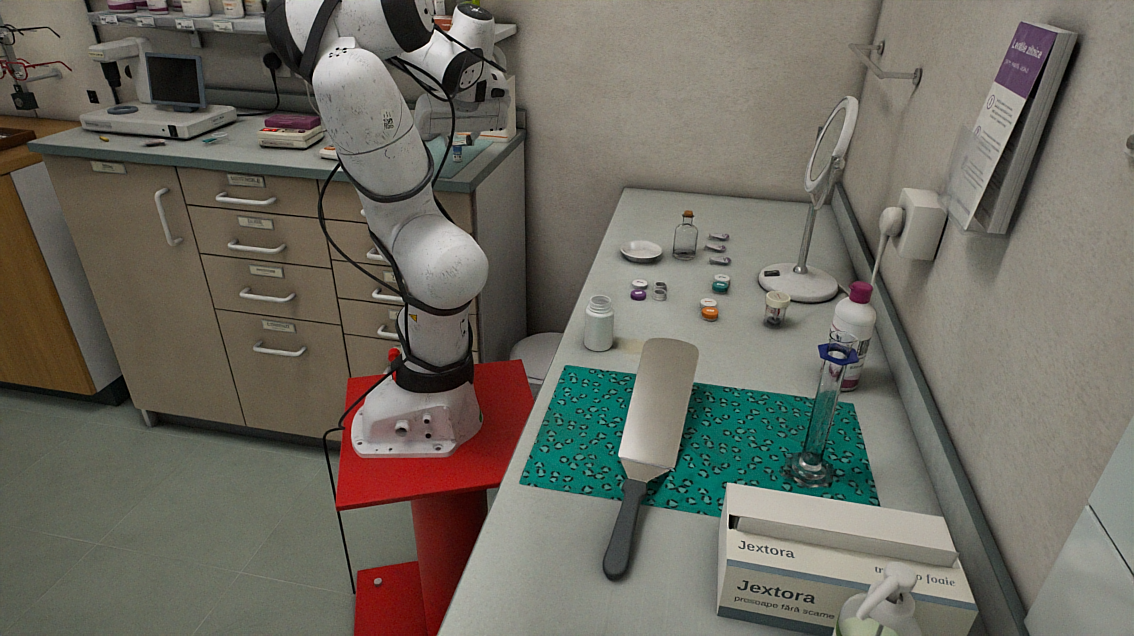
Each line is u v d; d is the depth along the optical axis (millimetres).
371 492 1044
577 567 749
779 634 683
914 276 1077
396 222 996
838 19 1560
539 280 2053
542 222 1959
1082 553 553
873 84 1510
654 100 1730
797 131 1694
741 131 1722
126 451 2006
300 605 1565
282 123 1621
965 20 991
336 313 1712
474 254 946
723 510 767
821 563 667
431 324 1025
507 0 1689
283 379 1861
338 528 1765
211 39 1902
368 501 1028
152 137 1686
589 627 685
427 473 1082
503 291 1803
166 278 1774
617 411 989
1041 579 626
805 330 1203
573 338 1165
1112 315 568
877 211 1346
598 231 1936
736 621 694
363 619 1522
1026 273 720
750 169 1763
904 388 1018
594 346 1124
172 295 1798
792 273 1333
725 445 928
